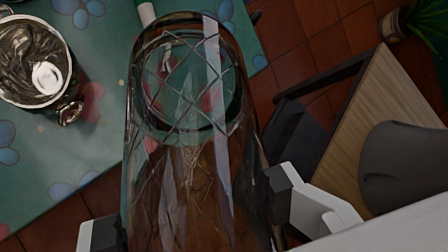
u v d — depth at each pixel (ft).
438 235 0.285
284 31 4.600
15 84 1.261
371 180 2.420
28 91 1.295
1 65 1.208
